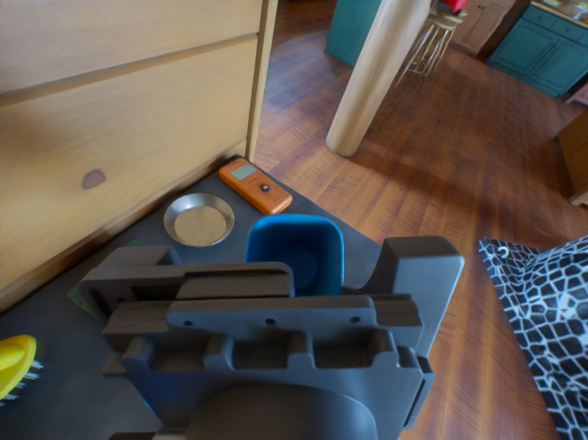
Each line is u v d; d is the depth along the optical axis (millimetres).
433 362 1127
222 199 454
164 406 73
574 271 1188
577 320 1106
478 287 1449
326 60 2863
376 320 62
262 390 65
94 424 253
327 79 2576
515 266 1508
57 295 308
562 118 3811
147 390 68
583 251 1221
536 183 2373
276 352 66
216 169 504
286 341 65
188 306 61
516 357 1245
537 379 1190
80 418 253
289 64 2562
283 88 2243
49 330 287
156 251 81
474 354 1199
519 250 1605
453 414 1022
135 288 74
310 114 2099
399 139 2221
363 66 1440
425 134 2399
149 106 302
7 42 179
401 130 2327
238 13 335
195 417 70
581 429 1032
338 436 59
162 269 72
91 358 282
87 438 246
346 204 1579
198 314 60
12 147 215
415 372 62
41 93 212
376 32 1321
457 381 1104
